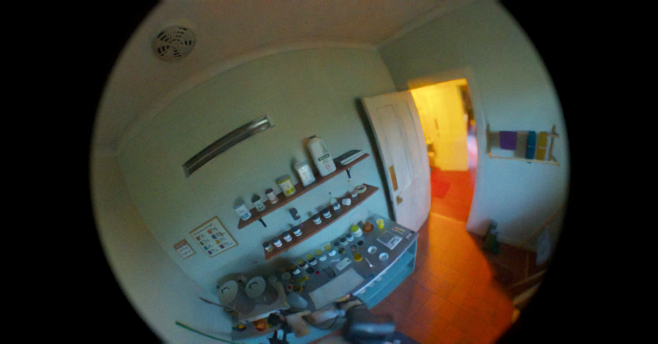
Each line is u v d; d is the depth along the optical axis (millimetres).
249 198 884
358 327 203
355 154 1022
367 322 216
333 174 924
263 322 488
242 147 829
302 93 968
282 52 821
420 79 1071
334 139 1133
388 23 703
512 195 505
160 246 425
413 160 1445
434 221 1736
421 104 2676
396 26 747
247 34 472
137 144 312
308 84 977
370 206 1397
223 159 771
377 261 868
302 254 1113
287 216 1025
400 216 1436
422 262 1244
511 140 409
